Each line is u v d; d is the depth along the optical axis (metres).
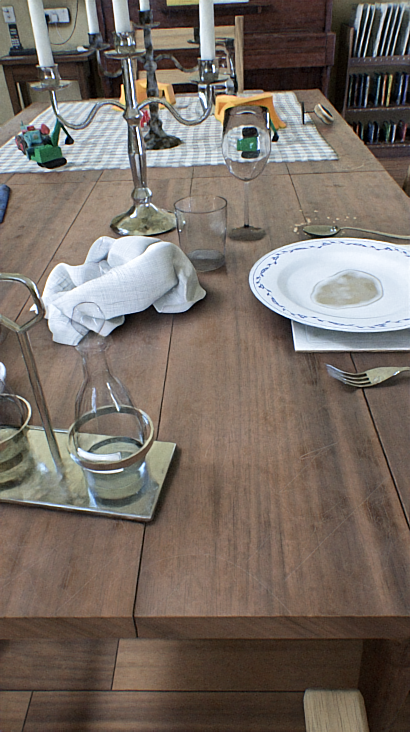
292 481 0.478
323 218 0.973
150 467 0.488
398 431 0.523
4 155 1.420
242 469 0.492
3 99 4.061
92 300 0.669
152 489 0.467
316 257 0.799
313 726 0.400
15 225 1.011
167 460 0.494
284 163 1.257
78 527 0.448
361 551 0.418
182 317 0.714
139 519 0.447
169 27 3.456
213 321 0.703
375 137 3.858
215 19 3.426
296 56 3.318
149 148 1.395
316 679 1.063
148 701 1.044
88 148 1.443
